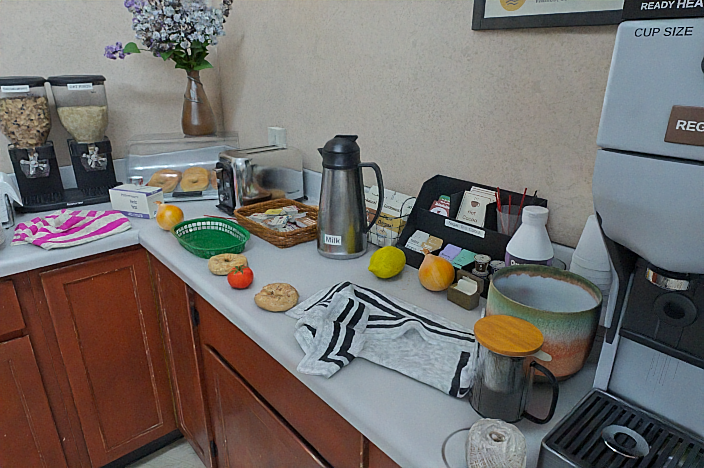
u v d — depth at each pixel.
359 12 1.321
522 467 0.563
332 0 1.391
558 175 0.999
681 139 0.379
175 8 1.500
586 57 0.900
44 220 1.371
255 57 1.784
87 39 1.685
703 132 0.367
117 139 1.842
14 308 1.253
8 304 1.242
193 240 1.316
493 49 1.041
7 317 1.248
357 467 0.784
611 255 0.550
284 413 0.957
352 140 1.128
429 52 1.173
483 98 1.090
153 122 1.914
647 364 0.625
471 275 0.970
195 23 1.573
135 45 1.601
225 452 1.344
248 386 1.102
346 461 0.808
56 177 1.665
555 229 1.033
